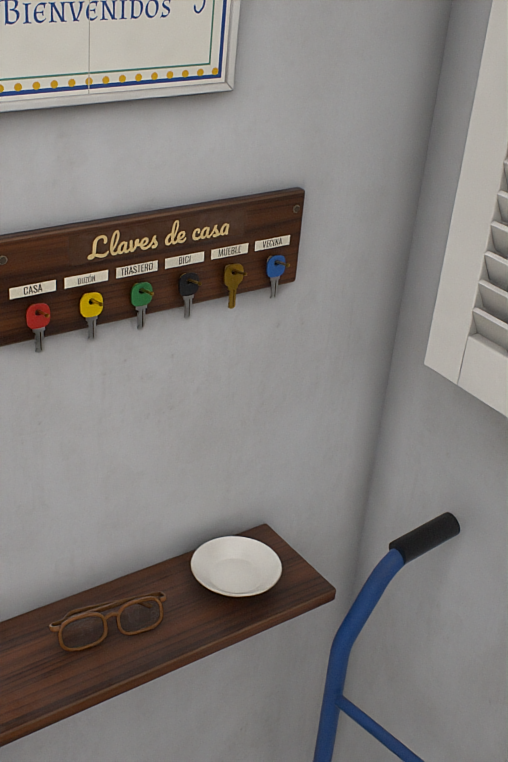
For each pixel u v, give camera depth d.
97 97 0.889
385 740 1.228
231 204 1.034
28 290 0.942
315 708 1.628
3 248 0.907
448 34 1.112
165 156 0.977
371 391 1.330
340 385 1.288
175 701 1.400
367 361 1.297
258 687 1.503
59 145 0.908
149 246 0.998
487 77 0.904
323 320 1.214
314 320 1.205
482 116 0.919
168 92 0.928
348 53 1.048
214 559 1.240
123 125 0.935
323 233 1.147
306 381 1.247
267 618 1.175
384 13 1.050
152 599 1.133
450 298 1.009
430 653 1.406
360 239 1.186
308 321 1.199
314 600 1.211
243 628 1.157
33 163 0.901
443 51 1.123
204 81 0.951
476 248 0.964
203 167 1.009
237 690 1.475
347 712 1.265
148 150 0.963
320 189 1.113
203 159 1.005
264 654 1.472
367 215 1.174
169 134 0.968
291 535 1.376
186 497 1.220
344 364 1.274
